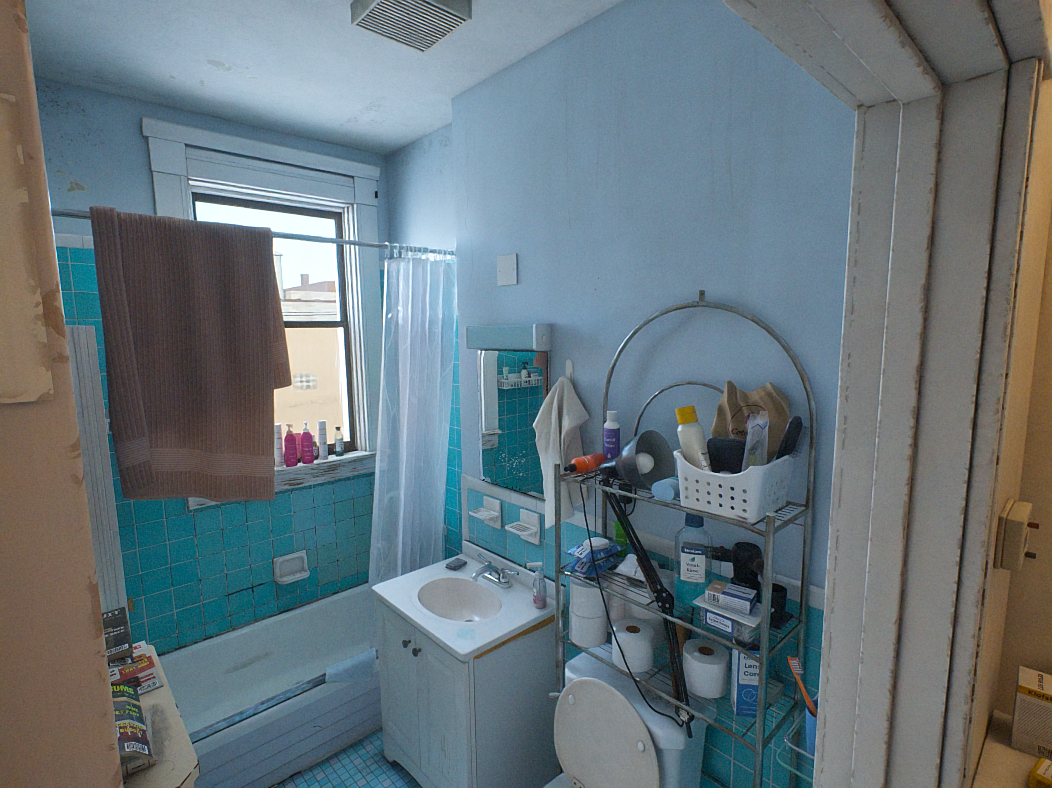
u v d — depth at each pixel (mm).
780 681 1430
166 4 1573
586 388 1845
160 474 1773
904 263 579
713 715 1499
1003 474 811
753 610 1278
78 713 177
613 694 1492
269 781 2098
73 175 2088
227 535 2572
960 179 547
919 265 569
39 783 171
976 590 576
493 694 1815
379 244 2235
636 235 1634
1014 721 956
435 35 1651
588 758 1549
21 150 154
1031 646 1048
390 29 1615
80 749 178
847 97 591
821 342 1280
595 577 1661
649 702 1507
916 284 573
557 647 1693
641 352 1663
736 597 1274
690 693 1543
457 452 2714
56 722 173
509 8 1618
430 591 2199
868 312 618
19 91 155
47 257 162
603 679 1609
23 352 158
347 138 2679
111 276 1623
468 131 2177
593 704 1543
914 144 562
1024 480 1032
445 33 1649
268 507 2690
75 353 1601
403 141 2733
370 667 2330
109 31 1708
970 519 574
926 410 587
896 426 599
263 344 1938
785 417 1316
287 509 2756
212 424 1839
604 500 1789
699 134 1454
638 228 1626
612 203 1688
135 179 2220
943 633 596
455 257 2559
